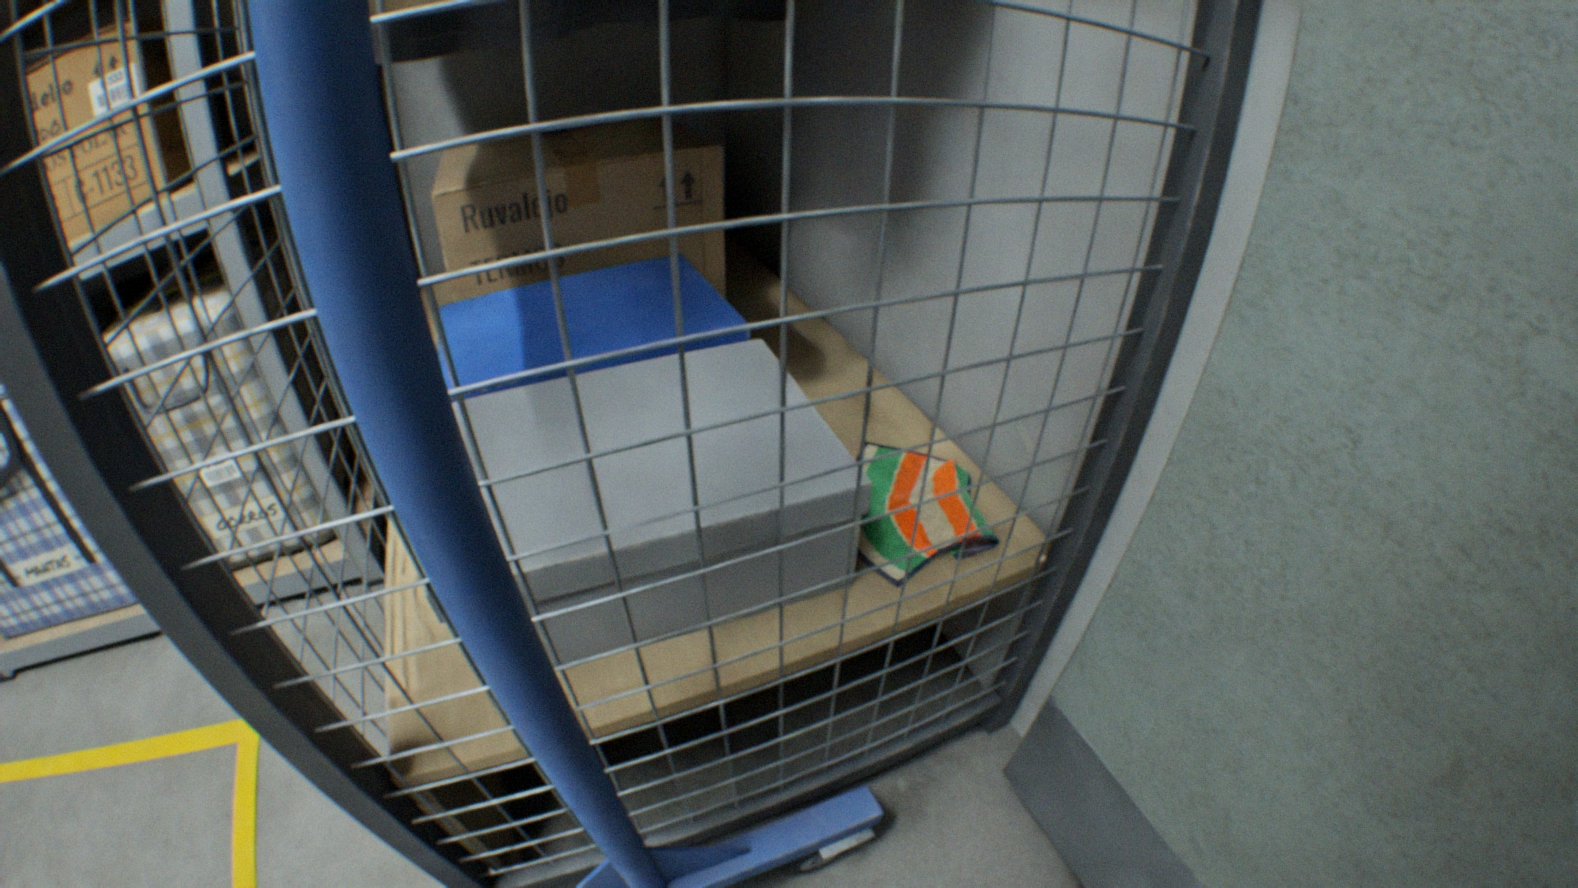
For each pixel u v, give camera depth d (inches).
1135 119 12.21
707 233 36.01
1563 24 3.95
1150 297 16.29
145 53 15.95
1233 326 13.24
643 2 22.11
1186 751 17.07
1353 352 10.47
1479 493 8.20
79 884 14.96
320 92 4.26
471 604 8.46
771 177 41.25
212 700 26.87
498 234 30.46
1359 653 11.29
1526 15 4.56
